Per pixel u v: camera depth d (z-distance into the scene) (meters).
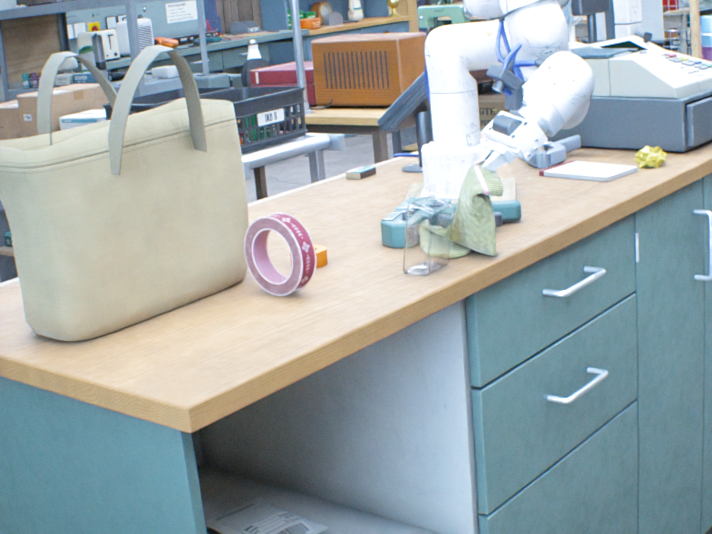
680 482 2.210
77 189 1.305
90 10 7.030
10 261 5.092
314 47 4.353
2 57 5.420
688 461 2.231
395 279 1.502
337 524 1.741
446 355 1.592
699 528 2.331
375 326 1.348
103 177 1.330
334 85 4.343
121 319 1.380
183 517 1.210
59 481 1.357
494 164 1.526
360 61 4.240
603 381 1.882
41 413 1.341
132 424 1.224
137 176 1.371
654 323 2.023
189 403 1.132
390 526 1.720
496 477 1.640
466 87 1.880
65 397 1.297
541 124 1.524
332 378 1.745
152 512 1.246
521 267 1.596
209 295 1.505
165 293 1.430
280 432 1.852
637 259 1.933
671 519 2.196
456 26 1.878
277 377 1.223
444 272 1.513
